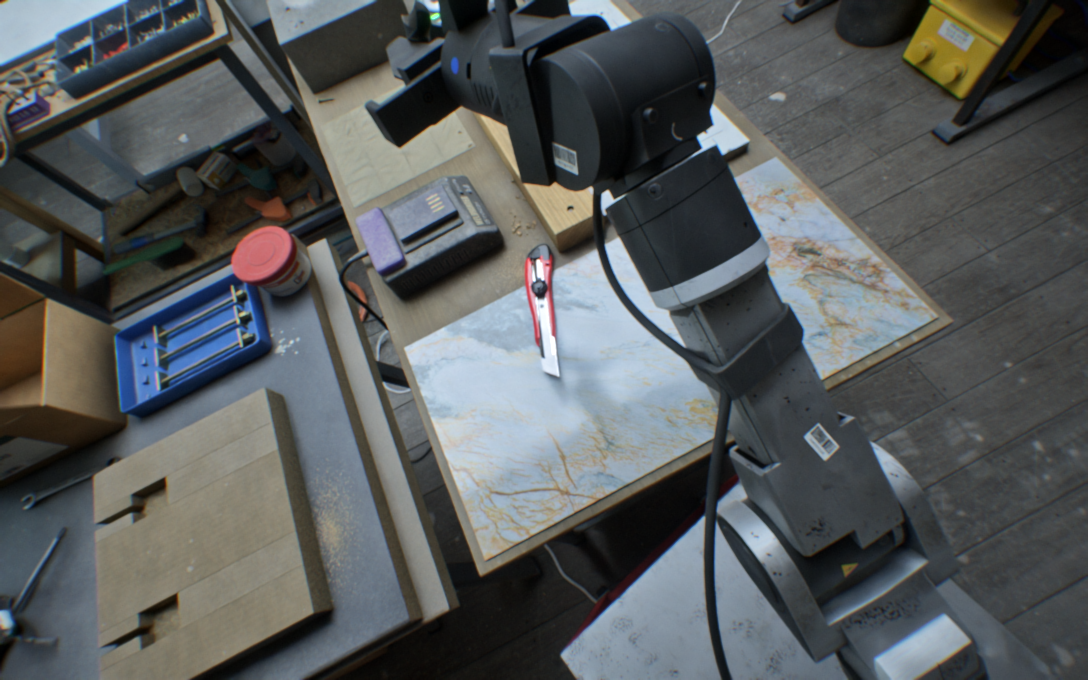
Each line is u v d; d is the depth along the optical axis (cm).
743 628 52.5
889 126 161.5
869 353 53.3
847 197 153.5
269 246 70.2
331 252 81.6
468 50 27.2
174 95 238.8
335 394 65.6
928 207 147.4
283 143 163.6
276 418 62.5
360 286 171.9
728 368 21.9
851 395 129.4
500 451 55.9
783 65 180.1
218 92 233.6
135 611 54.4
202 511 57.9
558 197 64.2
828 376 53.4
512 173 70.9
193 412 68.3
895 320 54.3
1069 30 164.8
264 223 158.6
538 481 53.8
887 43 174.5
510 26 19.8
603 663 53.4
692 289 21.6
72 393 63.6
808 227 60.8
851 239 59.1
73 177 225.8
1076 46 160.7
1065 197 141.4
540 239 67.3
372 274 69.8
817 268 58.4
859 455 23.6
